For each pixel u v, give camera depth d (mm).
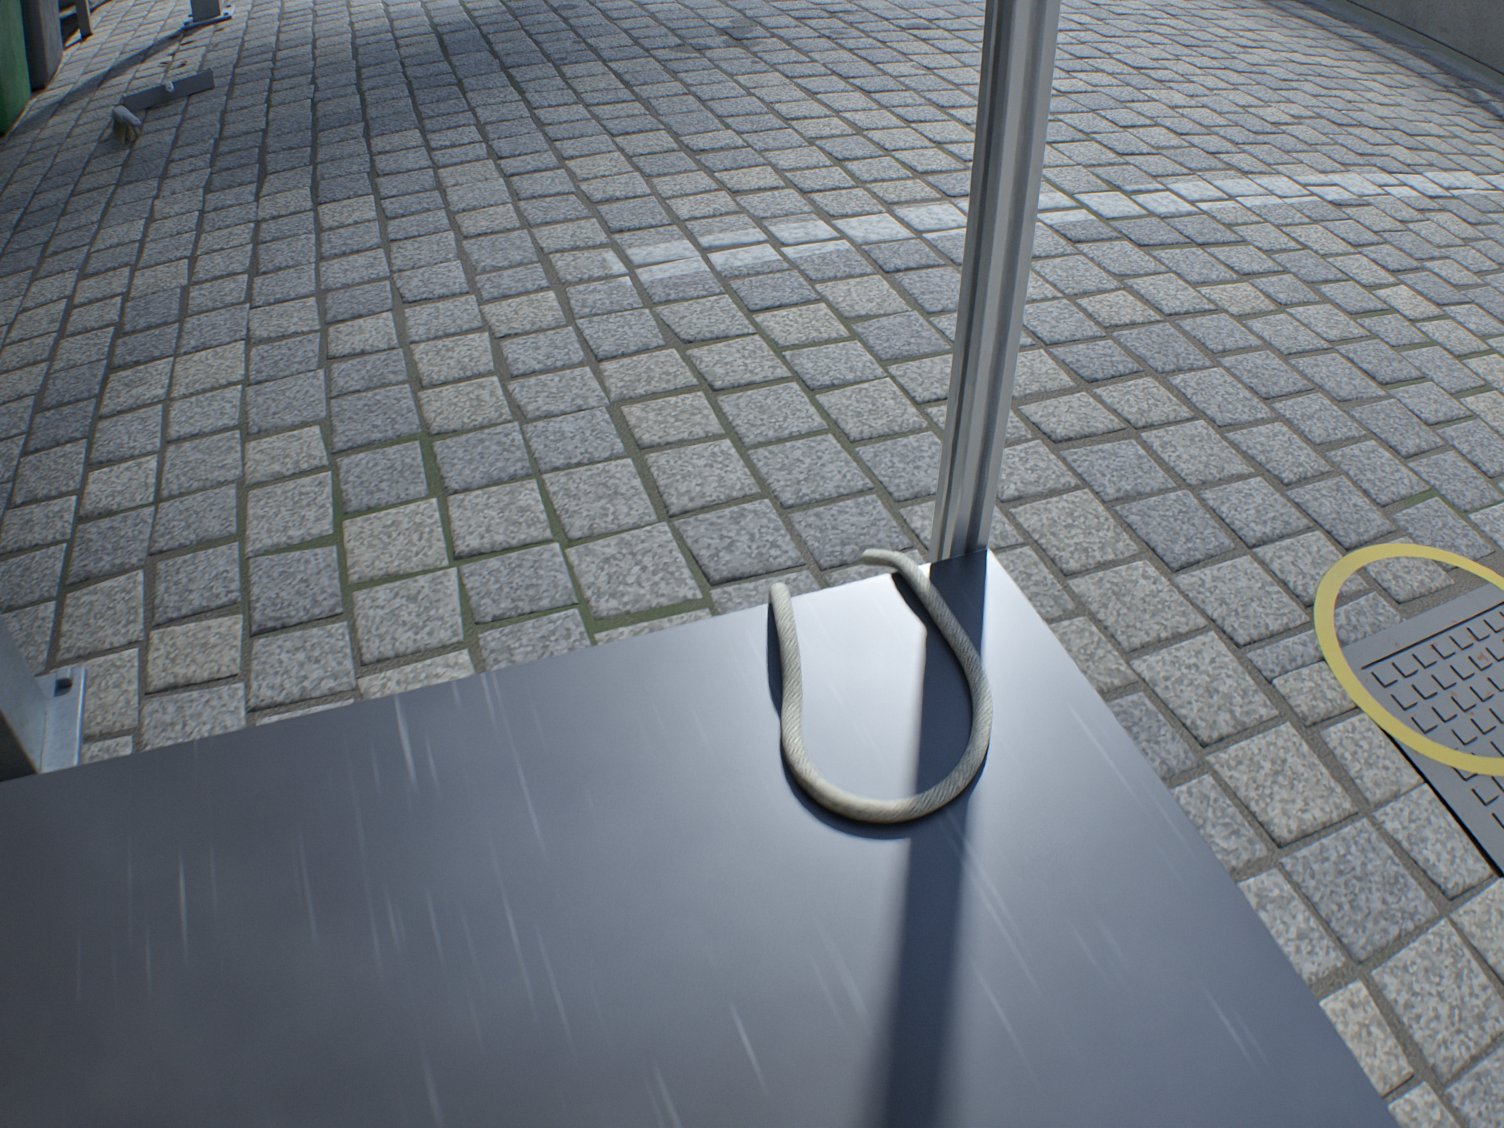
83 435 1317
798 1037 517
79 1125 445
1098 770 643
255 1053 493
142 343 1491
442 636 1048
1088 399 1361
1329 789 902
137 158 2141
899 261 1634
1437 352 1503
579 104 2215
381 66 2515
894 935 562
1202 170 2016
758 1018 525
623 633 1055
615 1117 483
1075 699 686
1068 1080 494
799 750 642
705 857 599
